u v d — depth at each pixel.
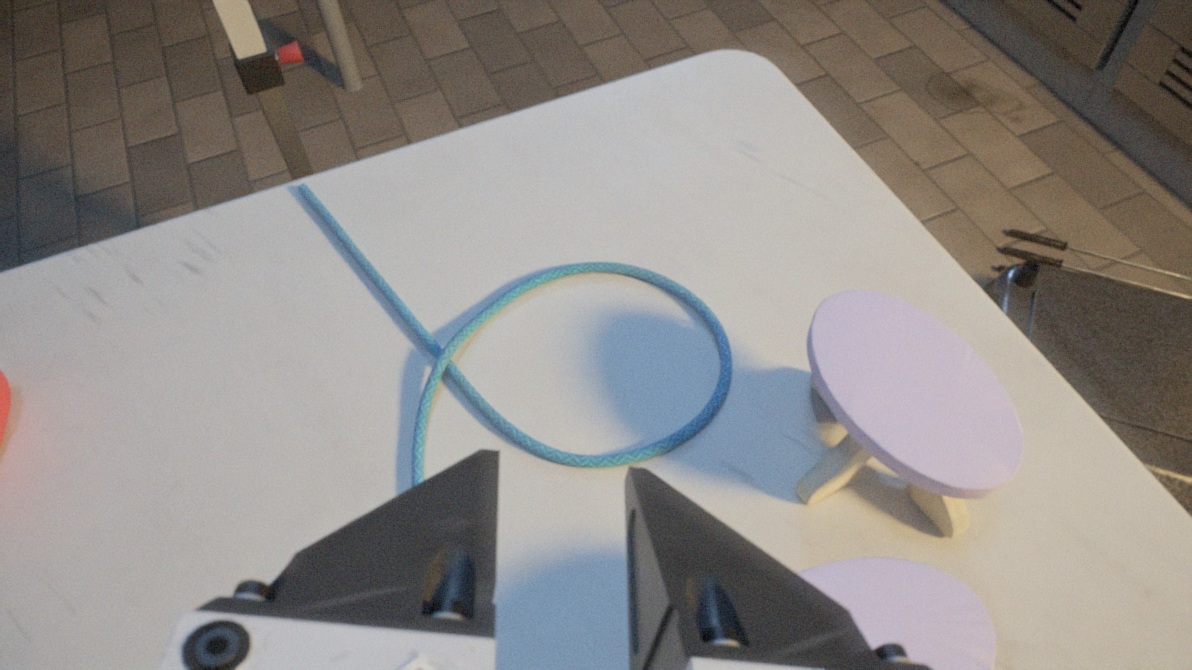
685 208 0.477
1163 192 1.460
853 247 0.454
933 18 1.776
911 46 1.726
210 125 1.691
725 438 0.391
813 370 0.349
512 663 0.337
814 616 0.141
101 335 0.445
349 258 0.468
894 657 0.133
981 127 1.577
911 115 1.606
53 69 1.826
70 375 0.431
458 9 1.881
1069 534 0.357
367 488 0.386
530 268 0.457
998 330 0.419
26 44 1.885
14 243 1.527
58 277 0.470
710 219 0.471
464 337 0.423
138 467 0.398
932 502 0.355
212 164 1.623
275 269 0.466
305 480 0.389
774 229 0.465
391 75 1.756
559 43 1.790
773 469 0.381
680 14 1.829
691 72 0.547
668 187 0.487
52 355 0.439
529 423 0.401
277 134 0.969
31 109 1.749
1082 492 0.367
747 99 0.529
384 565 0.135
